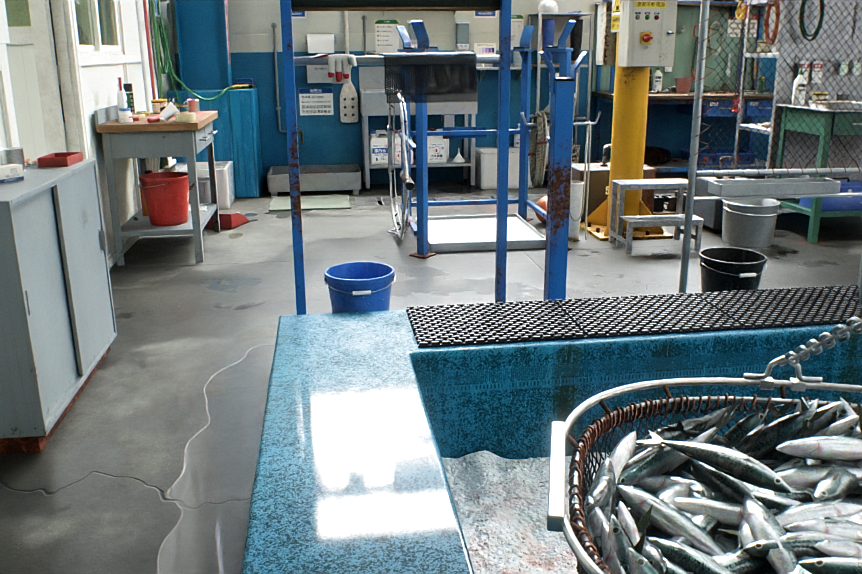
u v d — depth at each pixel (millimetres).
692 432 1701
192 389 2907
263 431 2199
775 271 4407
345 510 1814
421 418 2270
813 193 3599
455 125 7329
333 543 1691
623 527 1330
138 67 5532
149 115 4955
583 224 5512
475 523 2449
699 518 1426
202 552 1953
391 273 3341
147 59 5736
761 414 1757
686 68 7455
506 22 3043
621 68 5023
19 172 2567
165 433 2570
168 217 4680
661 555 1246
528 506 2567
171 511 2130
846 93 5166
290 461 2033
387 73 3166
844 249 4888
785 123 5264
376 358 2714
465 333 2917
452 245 4857
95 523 2072
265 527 1749
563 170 3322
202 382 2969
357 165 7210
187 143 4467
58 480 2282
